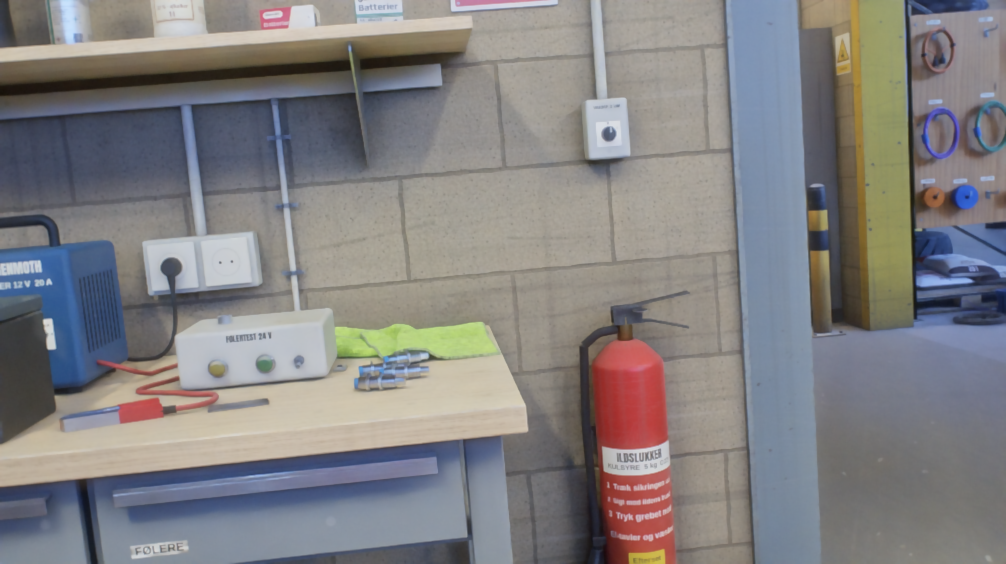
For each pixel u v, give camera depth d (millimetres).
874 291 5902
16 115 1642
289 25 1528
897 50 5741
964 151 6016
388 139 1721
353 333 1608
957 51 5938
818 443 3732
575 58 1733
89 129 1676
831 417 4081
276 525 1150
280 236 1725
